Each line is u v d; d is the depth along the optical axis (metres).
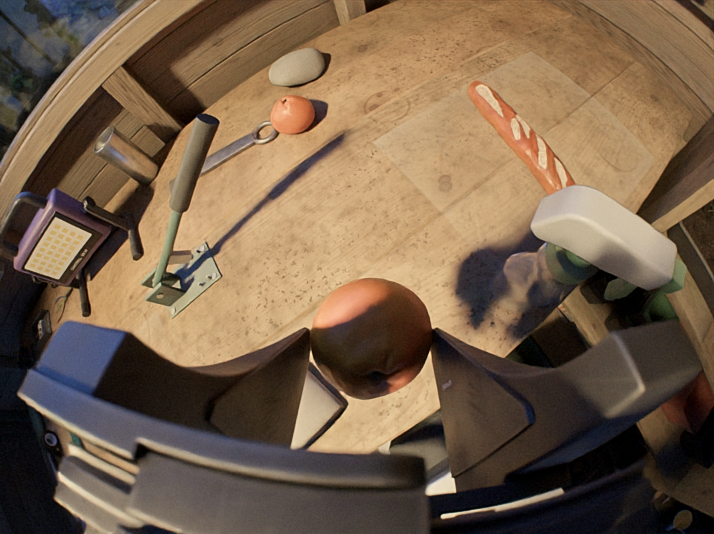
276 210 0.361
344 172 0.357
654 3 0.212
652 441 0.427
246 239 0.358
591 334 0.569
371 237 0.326
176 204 0.248
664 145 0.273
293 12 0.430
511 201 0.305
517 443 0.053
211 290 0.348
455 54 0.386
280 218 0.356
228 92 0.503
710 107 0.236
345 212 0.341
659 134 0.279
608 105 0.311
